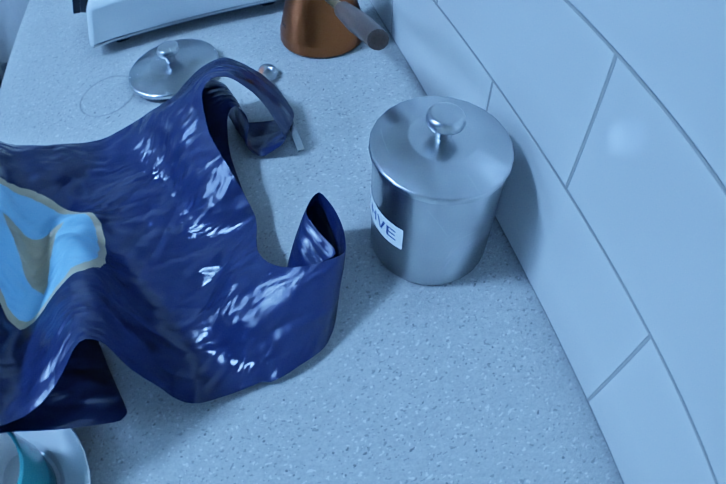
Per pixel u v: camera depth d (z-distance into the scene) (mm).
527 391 355
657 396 267
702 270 216
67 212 421
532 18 300
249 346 359
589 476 320
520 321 384
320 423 344
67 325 285
